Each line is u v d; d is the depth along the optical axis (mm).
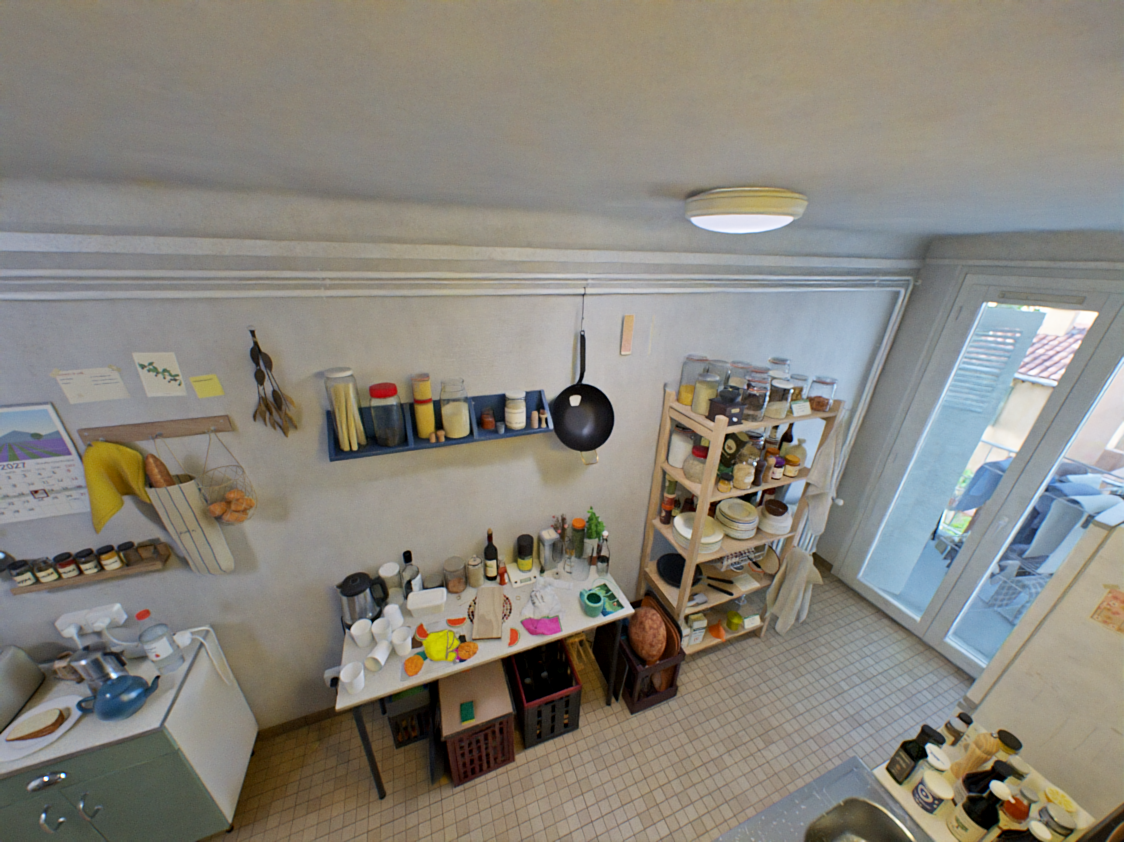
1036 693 1417
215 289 1246
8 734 1236
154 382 1283
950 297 2282
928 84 358
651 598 2308
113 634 1551
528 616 1851
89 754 1271
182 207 1139
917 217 1412
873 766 1973
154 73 378
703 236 1779
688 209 1021
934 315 2366
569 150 621
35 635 1453
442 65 346
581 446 1847
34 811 1280
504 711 1776
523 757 1972
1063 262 1874
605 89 387
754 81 361
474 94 408
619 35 291
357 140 596
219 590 1633
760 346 2182
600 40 299
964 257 2208
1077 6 245
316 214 1254
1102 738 1284
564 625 1811
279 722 2017
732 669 2420
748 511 2187
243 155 716
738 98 401
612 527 2331
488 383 1697
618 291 1695
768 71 341
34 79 400
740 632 2502
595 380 1885
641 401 2035
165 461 1382
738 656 2500
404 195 1194
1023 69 326
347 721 2102
